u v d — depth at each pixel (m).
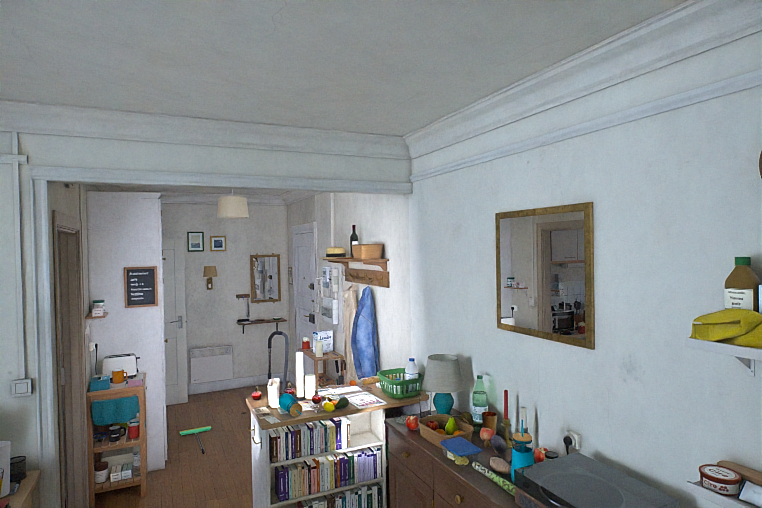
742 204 1.483
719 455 1.562
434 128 2.928
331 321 4.850
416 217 3.360
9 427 2.437
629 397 1.859
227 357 6.309
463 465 2.177
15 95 2.263
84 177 2.558
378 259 3.734
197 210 6.232
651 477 1.783
